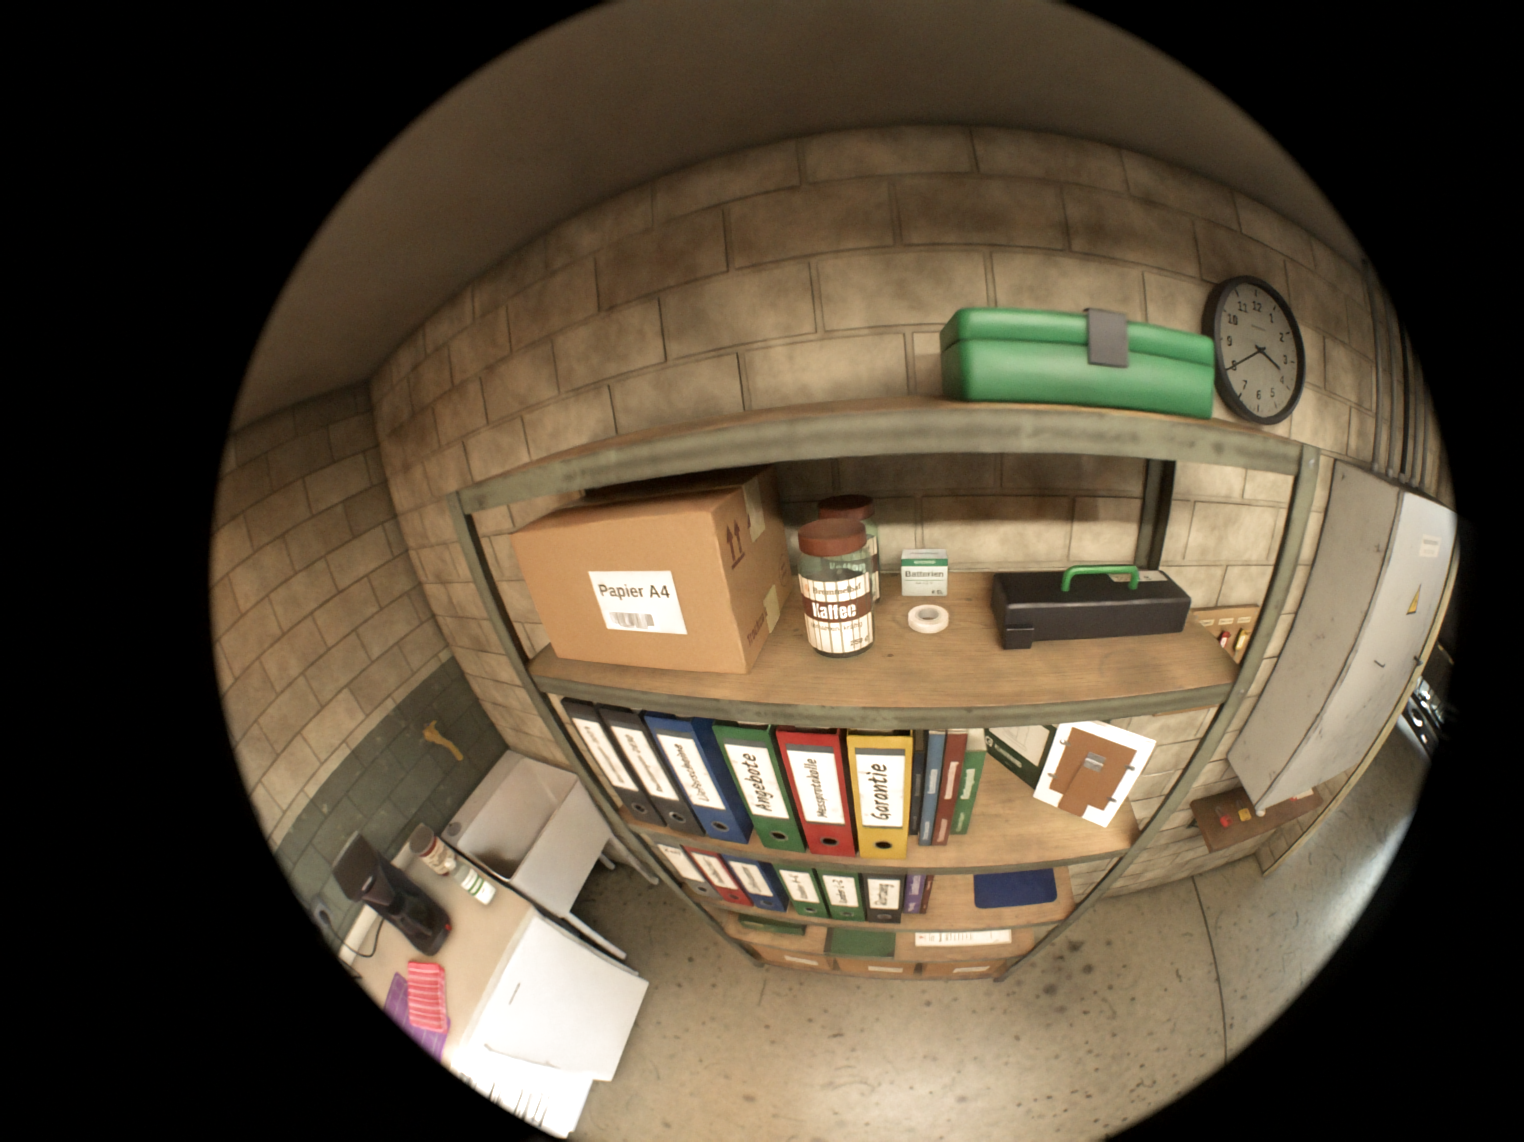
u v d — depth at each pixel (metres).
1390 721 0.451
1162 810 0.443
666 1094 0.604
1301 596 0.551
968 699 0.404
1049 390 0.304
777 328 0.545
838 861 0.595
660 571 0.427
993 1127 0.430
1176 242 0.355
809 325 0.538
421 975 0.343
